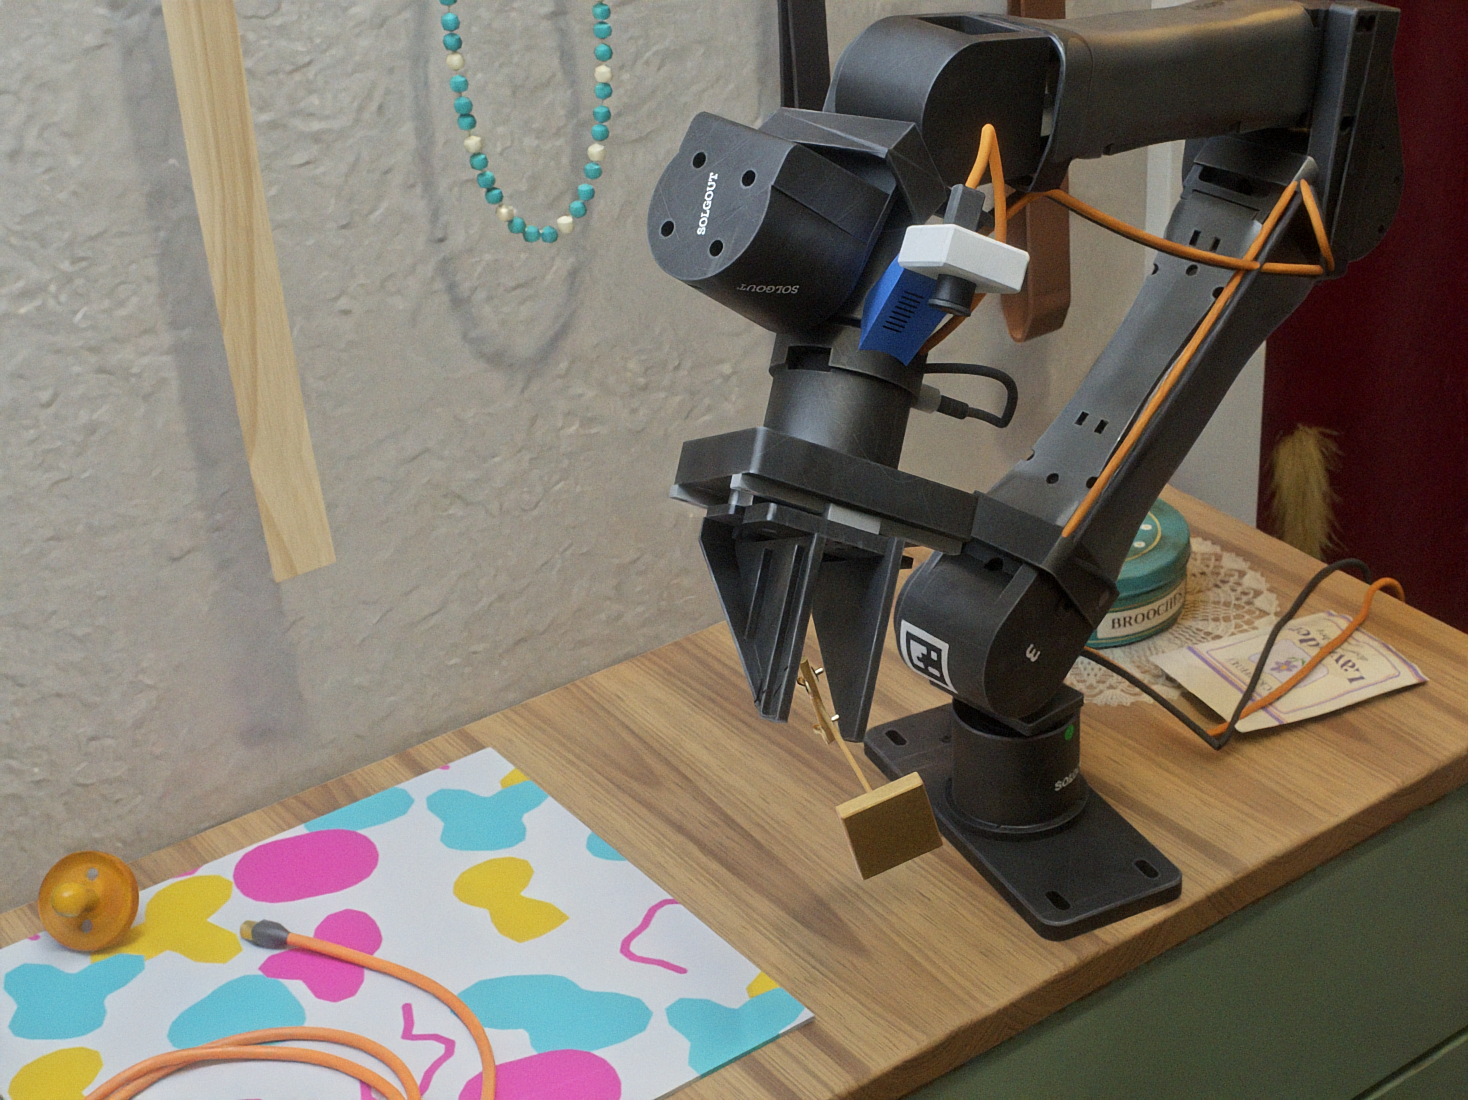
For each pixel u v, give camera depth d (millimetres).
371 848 1186
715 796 1223
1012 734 1156
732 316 1297
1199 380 1137
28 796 1141
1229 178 1164
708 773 1241
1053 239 1340
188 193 1077
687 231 924
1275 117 1107
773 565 963
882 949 1116
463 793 1225
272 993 1093
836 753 1254
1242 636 1333
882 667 1325
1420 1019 1332
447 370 1197
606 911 1140
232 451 1140
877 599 953
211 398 1122
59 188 1040
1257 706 1261
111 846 1180
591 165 1145
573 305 1230
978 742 1151
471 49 1138
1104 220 1043
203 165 1025
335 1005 1085
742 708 1292
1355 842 1215
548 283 1215
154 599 1144
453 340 1193
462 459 1223
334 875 1168
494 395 1220
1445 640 1339
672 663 1332
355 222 1135
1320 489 1958
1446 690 1295
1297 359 1919
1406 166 1877
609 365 1258
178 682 1169
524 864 1172
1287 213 1121
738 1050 1054
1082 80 1001
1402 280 1933
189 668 1170
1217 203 1150
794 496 943
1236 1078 1236
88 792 1161
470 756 1253
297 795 1230
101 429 1094
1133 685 1305
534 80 1166
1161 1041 1181
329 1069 1049
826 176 921
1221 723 1272
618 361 1261
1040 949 1114
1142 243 1069
